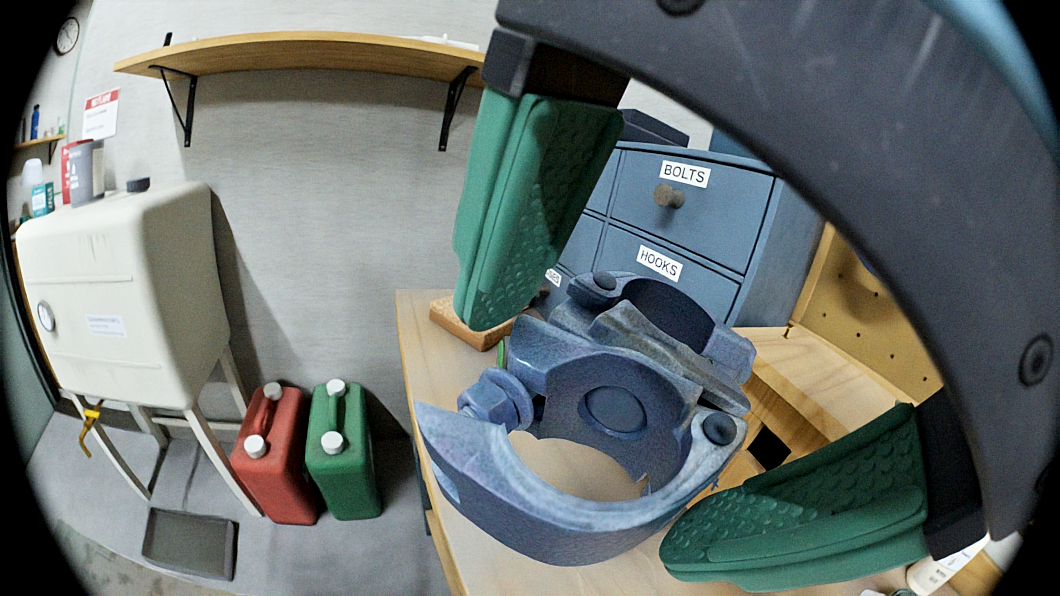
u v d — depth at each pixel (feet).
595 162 0.220
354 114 2.076
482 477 0.191
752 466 0.566
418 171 2.545
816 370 0.532
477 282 0.254
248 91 1.517
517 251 0.257
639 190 1.071
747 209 0.712
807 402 0.427
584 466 0.847
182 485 1.604
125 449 1.279
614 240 1.201
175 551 0.889
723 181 0.770
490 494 0.186
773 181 0.640
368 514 2.457
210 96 1.329
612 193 1.209
